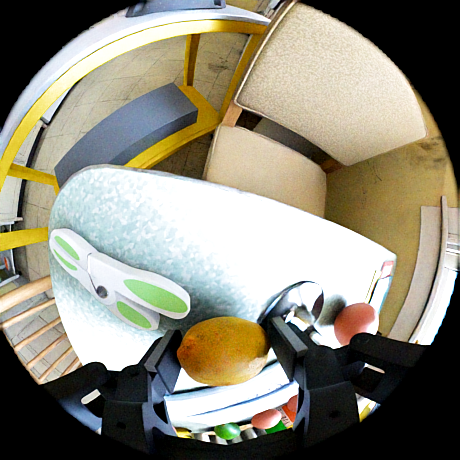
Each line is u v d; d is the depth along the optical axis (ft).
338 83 0.350
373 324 0.226
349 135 0.692
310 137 0.927
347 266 0.374
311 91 0.505
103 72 1.619
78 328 0.203
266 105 0.757
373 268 0.455
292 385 0.335
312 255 0.324
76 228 0.203
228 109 0.910
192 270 0.262
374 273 0.466
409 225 0.616
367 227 1.226
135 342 0.243
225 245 0.272
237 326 0.201
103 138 1.285
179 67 2.222
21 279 1.259
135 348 0.243
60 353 0.804
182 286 0.260
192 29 0.245
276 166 1.235
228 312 0.285
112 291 0.196
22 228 1.470
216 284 0.274
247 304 0.293
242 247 0.279
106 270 0.193
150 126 1.423
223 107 1.569
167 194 0.243
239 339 0.176
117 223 0.226
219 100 2.566
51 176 1.253
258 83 0.586
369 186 1.205
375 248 0.441
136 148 1.538
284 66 0.403
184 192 0.249
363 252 0.402
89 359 0.205
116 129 1.316
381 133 0.462
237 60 2.514
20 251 1.425
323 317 0.371
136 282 0.207
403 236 0.692
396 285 0.660
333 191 1.864
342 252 0.358
